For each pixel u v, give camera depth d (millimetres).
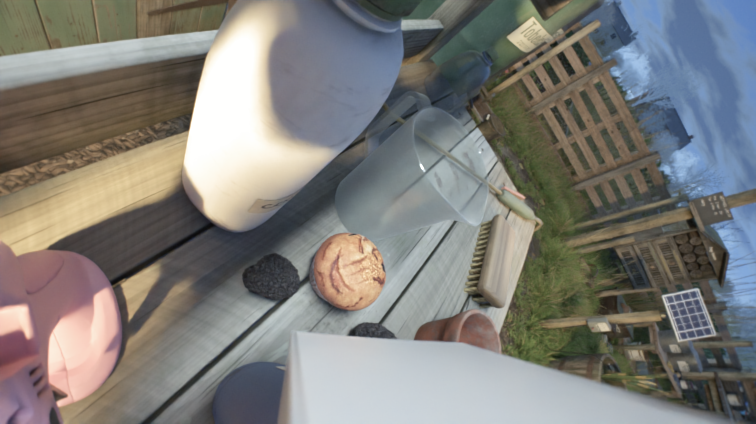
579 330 2389
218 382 219
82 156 792
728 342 2667
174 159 255
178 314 219
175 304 220
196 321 225
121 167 226
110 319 184
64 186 197
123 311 197
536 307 2105
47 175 725
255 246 277
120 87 186
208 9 1058
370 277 270
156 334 205
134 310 201
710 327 1326
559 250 2681
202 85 141
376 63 118
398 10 105
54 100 158
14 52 627
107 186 215
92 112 188
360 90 122
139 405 184
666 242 2311
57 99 159
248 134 138
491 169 668
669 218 2119
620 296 2985
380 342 75
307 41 104
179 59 202
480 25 856
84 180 206
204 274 241
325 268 258
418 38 516
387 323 341
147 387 190
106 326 181
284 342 263
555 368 1795
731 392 2776
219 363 225
